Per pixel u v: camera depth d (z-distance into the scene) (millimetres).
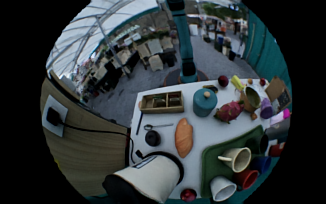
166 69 1765
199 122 267
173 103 321
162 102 318
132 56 2346
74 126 79
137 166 112
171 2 109
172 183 94
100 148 148
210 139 220
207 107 202
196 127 261
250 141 118
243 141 153
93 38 1092
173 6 144
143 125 328
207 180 130
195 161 195
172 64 1697
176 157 216
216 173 135
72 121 76
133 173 80
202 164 166
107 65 1955
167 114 324
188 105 317
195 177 156
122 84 2088
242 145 147
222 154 167
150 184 66
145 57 1801
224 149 177
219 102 278
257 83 218
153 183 71
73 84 100
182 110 294
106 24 868
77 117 97
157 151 239
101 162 123
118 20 1169
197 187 124
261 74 646
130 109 1429
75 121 87
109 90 2187
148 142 223
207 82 348
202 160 175
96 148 132
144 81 1760
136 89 1693
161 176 99
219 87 313
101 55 1432
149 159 166
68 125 53
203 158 177
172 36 2343
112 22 1022
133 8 753
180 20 236
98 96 2511
